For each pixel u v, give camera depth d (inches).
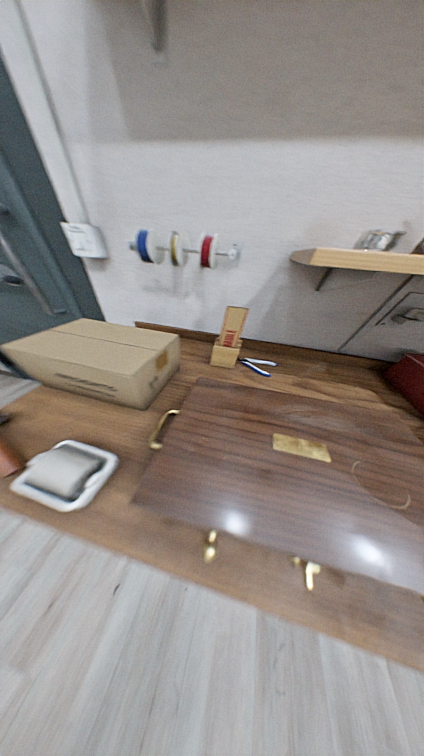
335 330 19.84
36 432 11.52
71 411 13.11
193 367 19.07
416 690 19.35
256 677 19.33
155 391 14.25
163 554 7.37
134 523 8.13
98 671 19.00
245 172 12.73
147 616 22.02
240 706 18.04
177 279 19.87
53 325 31.65
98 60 10.80
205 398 11.68
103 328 14.95
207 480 7.55
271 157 11.94
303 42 9.00
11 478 9.27
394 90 9.33
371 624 6.31
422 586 5.47
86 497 8.03
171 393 15.46
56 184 16.00
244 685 18.93
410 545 6.25
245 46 9.42
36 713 17.12
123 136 12.86
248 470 8.01
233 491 7.27
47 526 7.86
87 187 15.61
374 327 18.57
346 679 19.59
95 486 8.45
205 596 23.59
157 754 16.09
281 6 8.51
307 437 9.71
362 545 6.16
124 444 11.26
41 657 19.41
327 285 15.32
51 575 24.15
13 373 54.63
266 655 20.43
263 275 17.44
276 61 9.52
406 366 17.74
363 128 10.35
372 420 11.09
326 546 6.08
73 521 8.03
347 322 18.86
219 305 21.00
